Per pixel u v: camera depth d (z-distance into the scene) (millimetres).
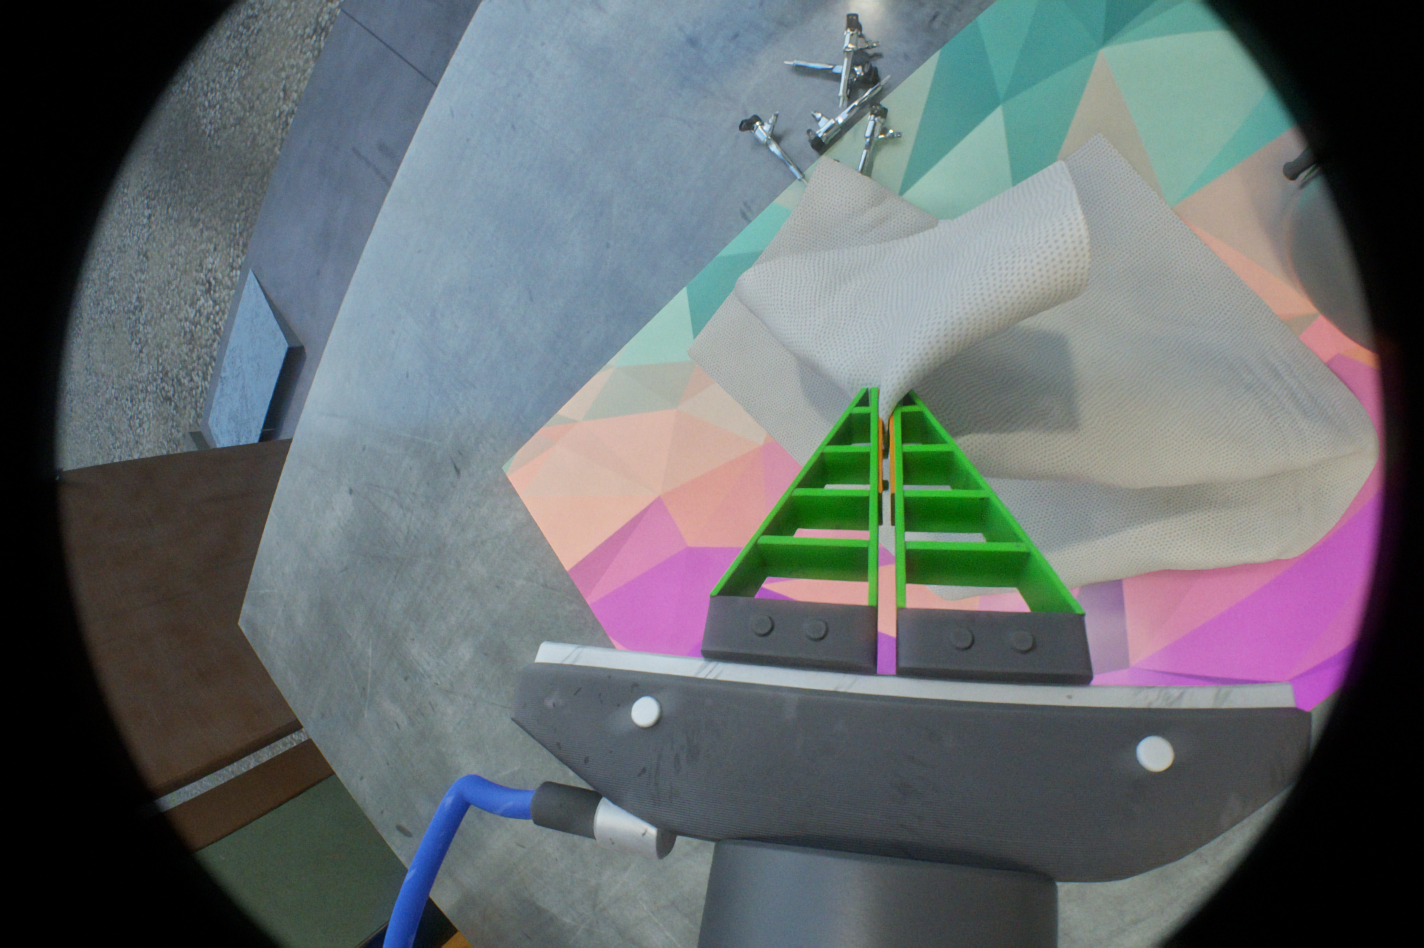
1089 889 280
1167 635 252
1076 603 105
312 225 1778
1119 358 220
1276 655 231
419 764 513
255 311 1958
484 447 415
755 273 213
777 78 293
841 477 152
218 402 2196
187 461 1178
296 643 579
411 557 468
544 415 387
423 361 430
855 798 91
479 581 437
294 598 565
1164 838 76
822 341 181
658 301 340
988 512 129
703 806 95
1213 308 226
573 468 383
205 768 717
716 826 93
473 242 393
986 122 255
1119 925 274
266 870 651
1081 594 267
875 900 68
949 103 261
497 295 390
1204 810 76
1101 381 206
